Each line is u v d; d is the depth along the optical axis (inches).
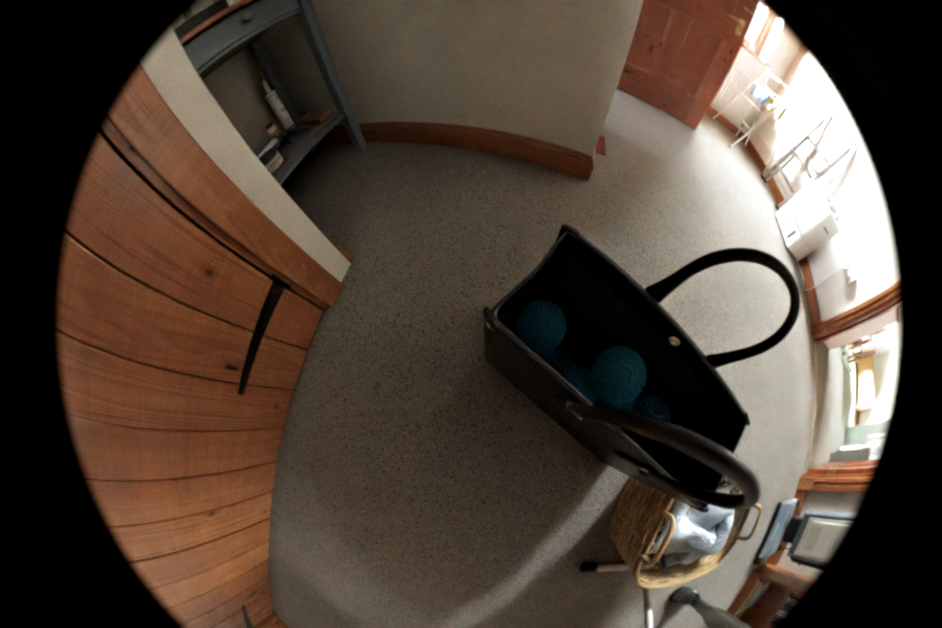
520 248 24.96
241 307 12.74
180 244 6.35
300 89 20.96
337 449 19.72
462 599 14.66
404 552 16.62
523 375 13.32
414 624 12.97
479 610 14.05
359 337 22.81
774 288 23.08
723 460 2.48
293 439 19.84
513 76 17.99
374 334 22.85
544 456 19.36
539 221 25.92
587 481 18.41
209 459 9.48
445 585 15.34
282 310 17.27
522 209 26.44
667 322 9.32
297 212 15.37
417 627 12.78
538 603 14.08
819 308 17.44
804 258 22.50
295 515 17.14
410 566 16.08
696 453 3.01
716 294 23.03
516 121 23.90
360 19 11.14
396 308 23.52
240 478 12.79
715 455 2.66
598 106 17.89
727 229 26.28
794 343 19.80
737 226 26.66
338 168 30.51
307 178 30.62
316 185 29.77
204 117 4.03
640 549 10.36
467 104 23.24
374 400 21.10
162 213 4.32
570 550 16.23
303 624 9.96
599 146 29.67
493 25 12.28
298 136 23.38
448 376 21.61
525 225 25.78
